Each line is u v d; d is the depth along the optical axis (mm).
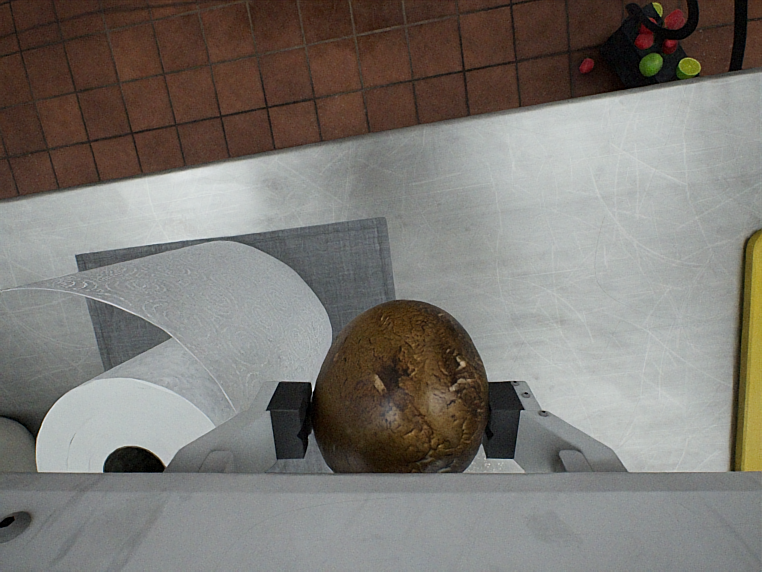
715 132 380
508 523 68
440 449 100
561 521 68
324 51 1228
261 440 110
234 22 1229
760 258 387
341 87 1246
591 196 399
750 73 368
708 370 425
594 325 424
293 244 427
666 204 395
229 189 421
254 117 1280
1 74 1305
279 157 411
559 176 397
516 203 405
